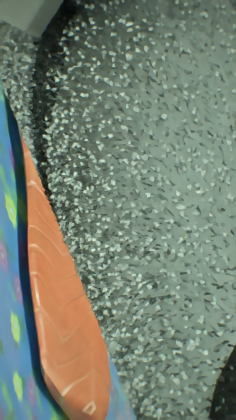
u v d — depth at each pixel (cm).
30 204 50.9
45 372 47.9
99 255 11.2
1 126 51.5
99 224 11.2
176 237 10.0
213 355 9.2
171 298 9.9
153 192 10.4
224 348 9.1
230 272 9.3
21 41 13.5
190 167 10.1
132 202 10.7
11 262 48.4
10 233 49.2
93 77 11.8
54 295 50.5
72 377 49.8
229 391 8.9
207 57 10.6
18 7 11.8
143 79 11.1
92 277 11.5
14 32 13.8
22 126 14.3
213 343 9.3
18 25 12.1
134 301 10.5
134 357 10.4
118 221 10.8
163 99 10.8
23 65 13.3
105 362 52.8
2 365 44.2
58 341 49.2
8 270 47.7
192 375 9.5
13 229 49.8
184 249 9.8
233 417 8.8
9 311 46.6
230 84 10.3
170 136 10.5
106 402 51.8
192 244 9.8
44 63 12.6
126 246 10.5
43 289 49.3
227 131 9.9
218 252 9.5
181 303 9.8
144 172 10.5
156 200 10.4
